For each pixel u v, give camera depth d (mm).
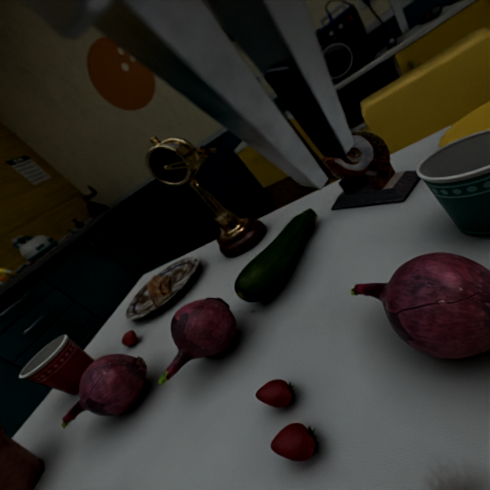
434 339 174
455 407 180
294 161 75
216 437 256
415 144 511
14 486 330
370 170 410
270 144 68
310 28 61
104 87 2317
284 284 389
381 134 829
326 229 445
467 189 233
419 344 183
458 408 178
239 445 238
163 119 2400
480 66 726
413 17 1830
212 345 310
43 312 1664
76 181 2876
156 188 2797
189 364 363
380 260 321
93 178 2829
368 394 213
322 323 294
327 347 267
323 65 67
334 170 450
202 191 527
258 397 237
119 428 340
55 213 2622
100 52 2179
